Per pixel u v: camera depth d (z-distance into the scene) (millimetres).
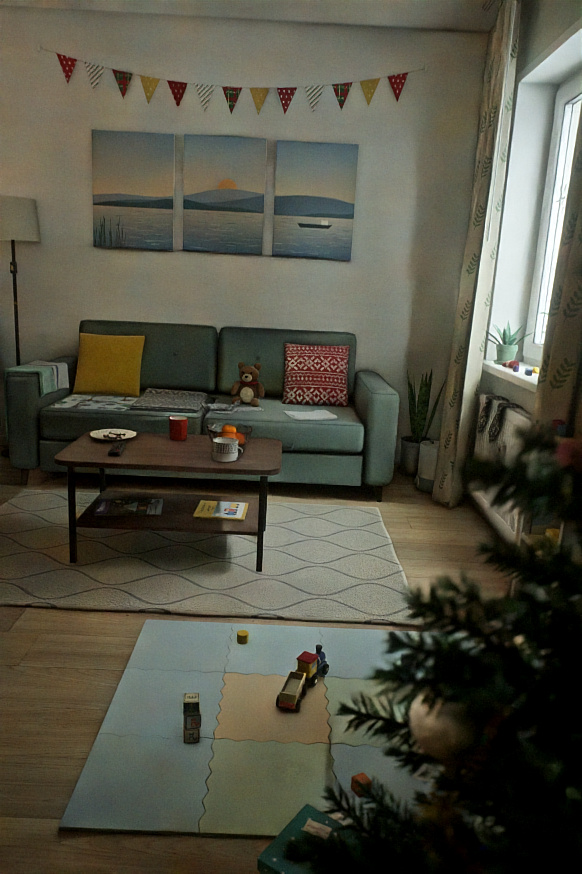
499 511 3025
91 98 4004
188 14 3878
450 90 3994
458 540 3191
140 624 2275
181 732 1730
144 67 3965
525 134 3384
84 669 2001
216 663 2049
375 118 4030
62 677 1956
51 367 3797
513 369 3179
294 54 3948
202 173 4074
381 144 4064
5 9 3893
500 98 3144
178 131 4047
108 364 3982
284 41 3932
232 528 2723
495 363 3472
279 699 1834
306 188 4094
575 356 2137
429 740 525
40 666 2004
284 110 4009
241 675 1993
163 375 4148
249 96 4002
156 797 1510
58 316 4305
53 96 4002
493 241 3318
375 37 3927
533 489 497
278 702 1840
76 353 4361
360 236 4189
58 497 3475
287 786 1563
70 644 2131
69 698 1861
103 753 1640
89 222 4170
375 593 2573
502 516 2991
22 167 4095
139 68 3966
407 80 3981
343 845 486
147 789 1532
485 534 3289
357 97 4003
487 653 545
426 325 4318
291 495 3740
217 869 1345
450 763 638
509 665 492
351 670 2048
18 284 4258
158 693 1887
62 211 4155
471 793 582
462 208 4150
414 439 4246
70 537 2688
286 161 4058
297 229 4151
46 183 4117
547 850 310
